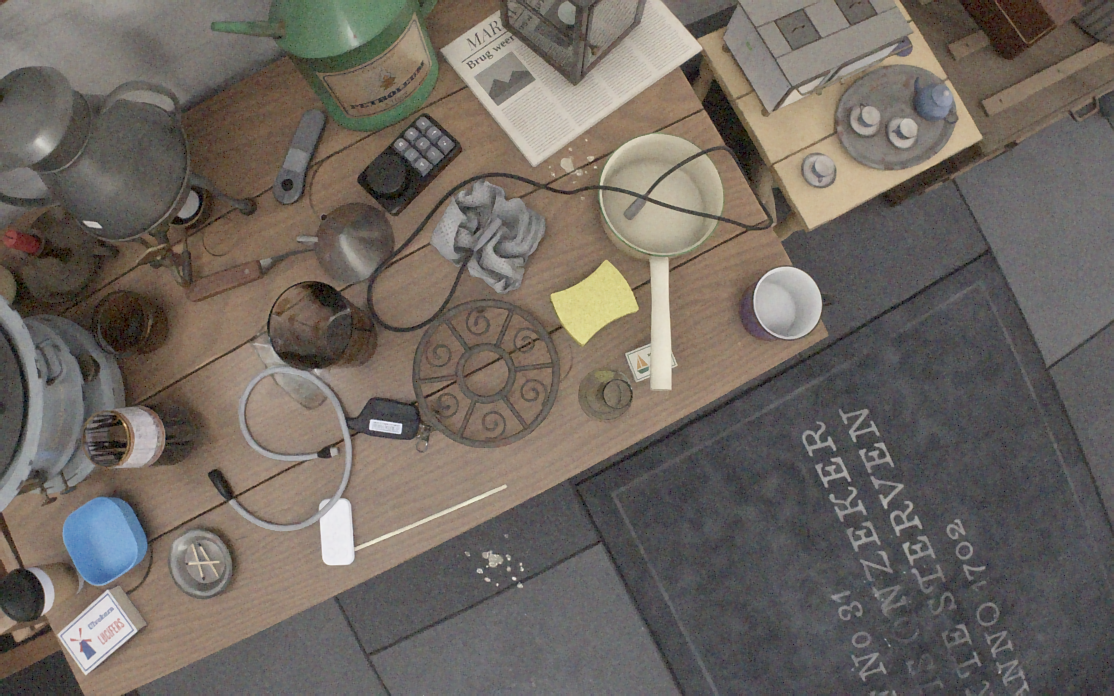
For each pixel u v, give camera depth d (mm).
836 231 1672
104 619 740
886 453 1628
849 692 1577
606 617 1591
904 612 1595
